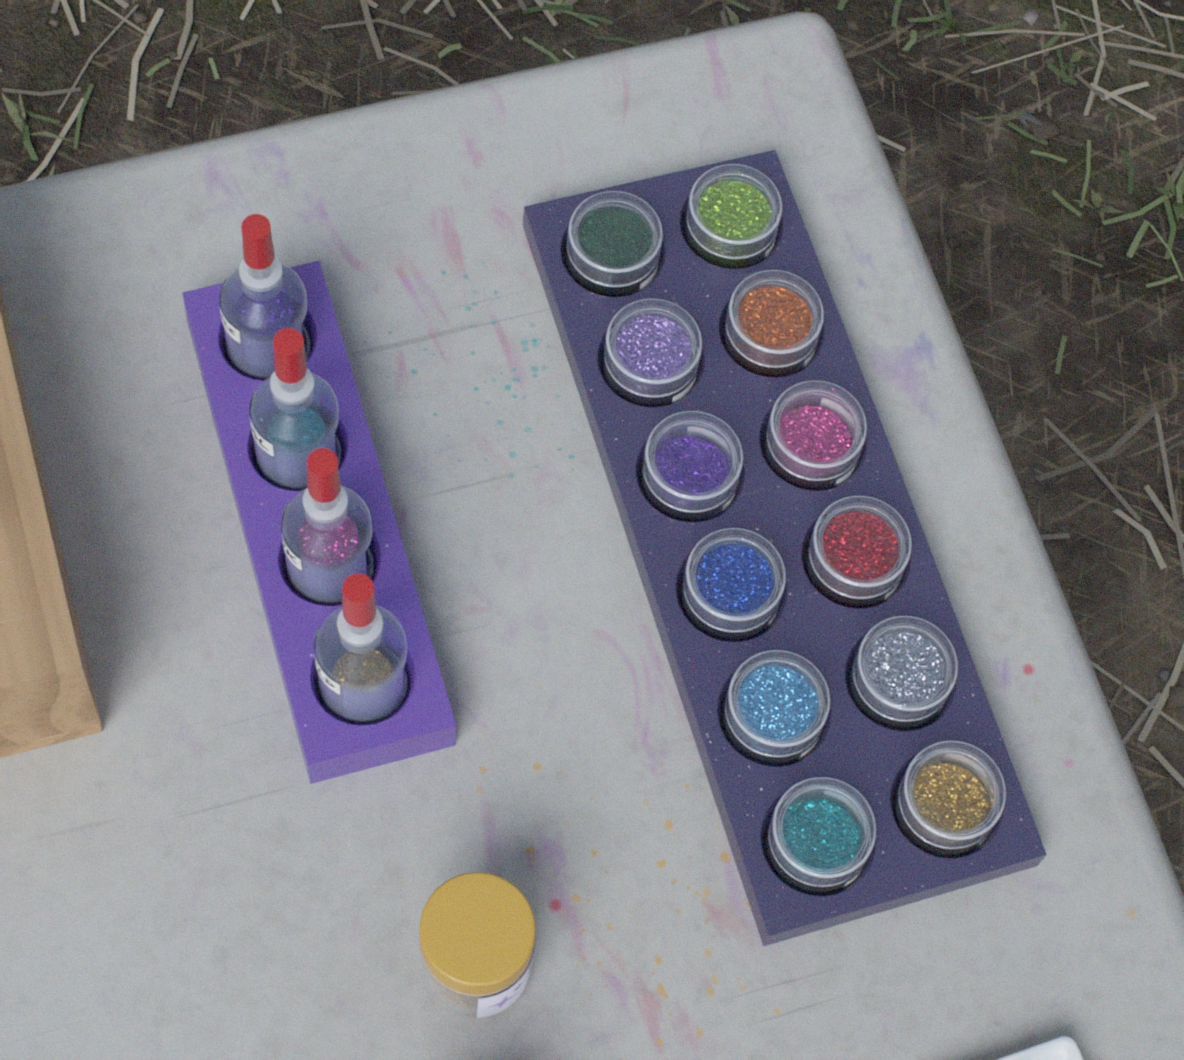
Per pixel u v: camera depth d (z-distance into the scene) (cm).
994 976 73.2
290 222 82.2
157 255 81.4
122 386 79.3
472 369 80.4
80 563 76.7
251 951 72.1
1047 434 164.8
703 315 80.4
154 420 78.9
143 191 82.4
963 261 170.0
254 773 74.3
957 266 169.8
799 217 82.2
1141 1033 72.8
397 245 82.1
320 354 78.2
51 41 172.5
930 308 82.6
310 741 72.9
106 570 76.7
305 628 74.4
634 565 77.9
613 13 176.6
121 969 71.6
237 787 74.1
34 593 70.3
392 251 82.0
